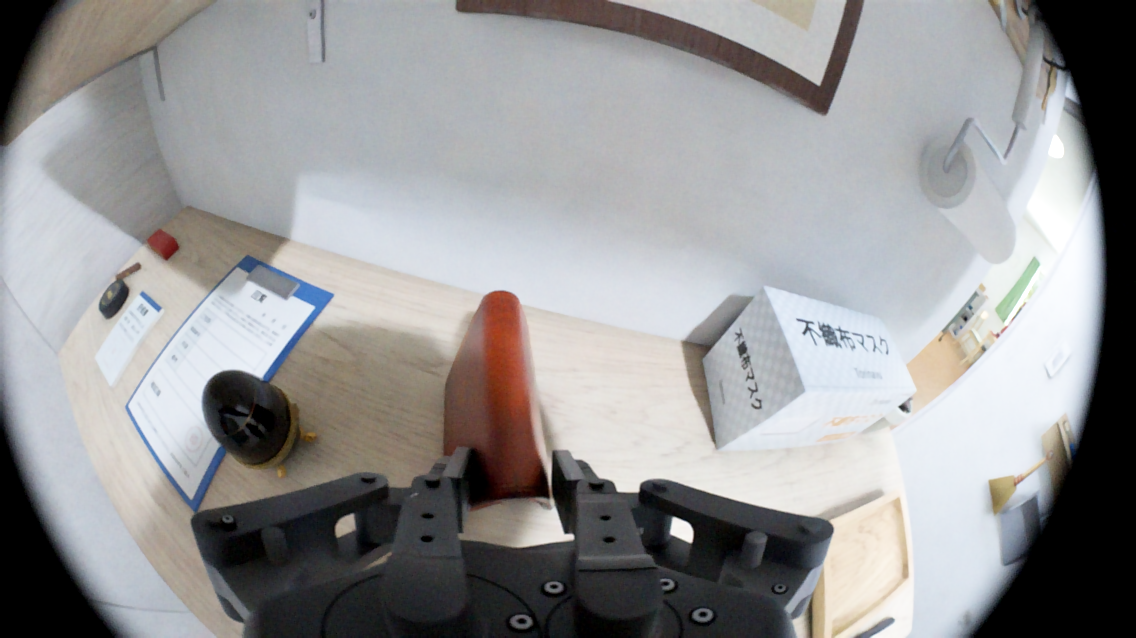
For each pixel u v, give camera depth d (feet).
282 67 0.546
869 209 0.506
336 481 0.204
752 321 0.678
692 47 0.395
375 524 0.200
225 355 0.591
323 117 0.644
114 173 0.511
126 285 0.556
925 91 0.265
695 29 0.373
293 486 0.445
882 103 0.346
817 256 0.635
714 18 0.350
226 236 0.937
